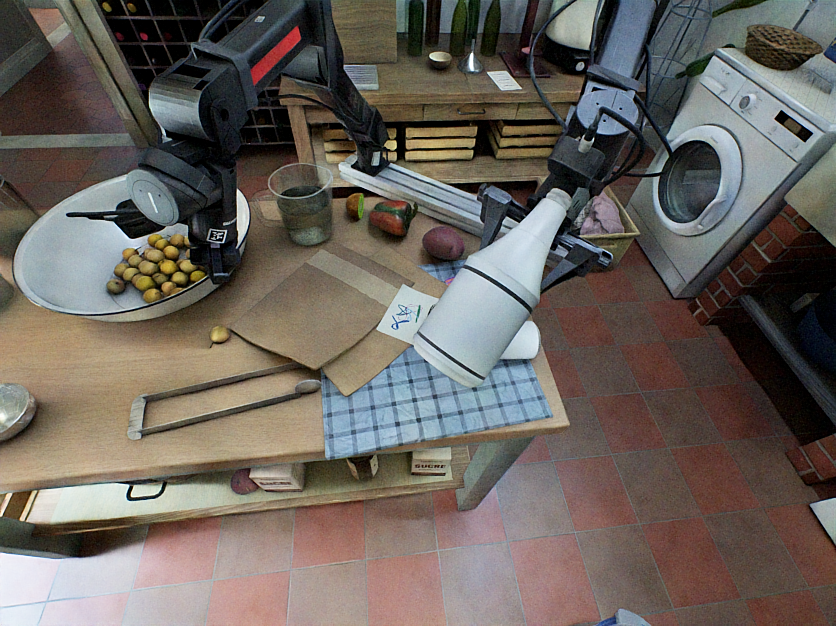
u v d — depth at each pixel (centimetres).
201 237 50.1
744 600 114.4
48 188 214.5
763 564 120.1
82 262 73.0
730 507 129.7
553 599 112.7
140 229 46.7
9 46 284.1
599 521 125.5
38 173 222.1
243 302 73.7
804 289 160.0
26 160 229.1
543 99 48.6
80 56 316.4
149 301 70.3
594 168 36.9
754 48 143.3
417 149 223.2
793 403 153.8
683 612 112.1
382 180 92.0
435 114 178.8
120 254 78.1
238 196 75.6
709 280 173.9
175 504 105.7
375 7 167.1
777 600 114.7
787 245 135.6
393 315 72.5
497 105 178.7
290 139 225.3
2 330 67.8
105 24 171.6
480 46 202.5
